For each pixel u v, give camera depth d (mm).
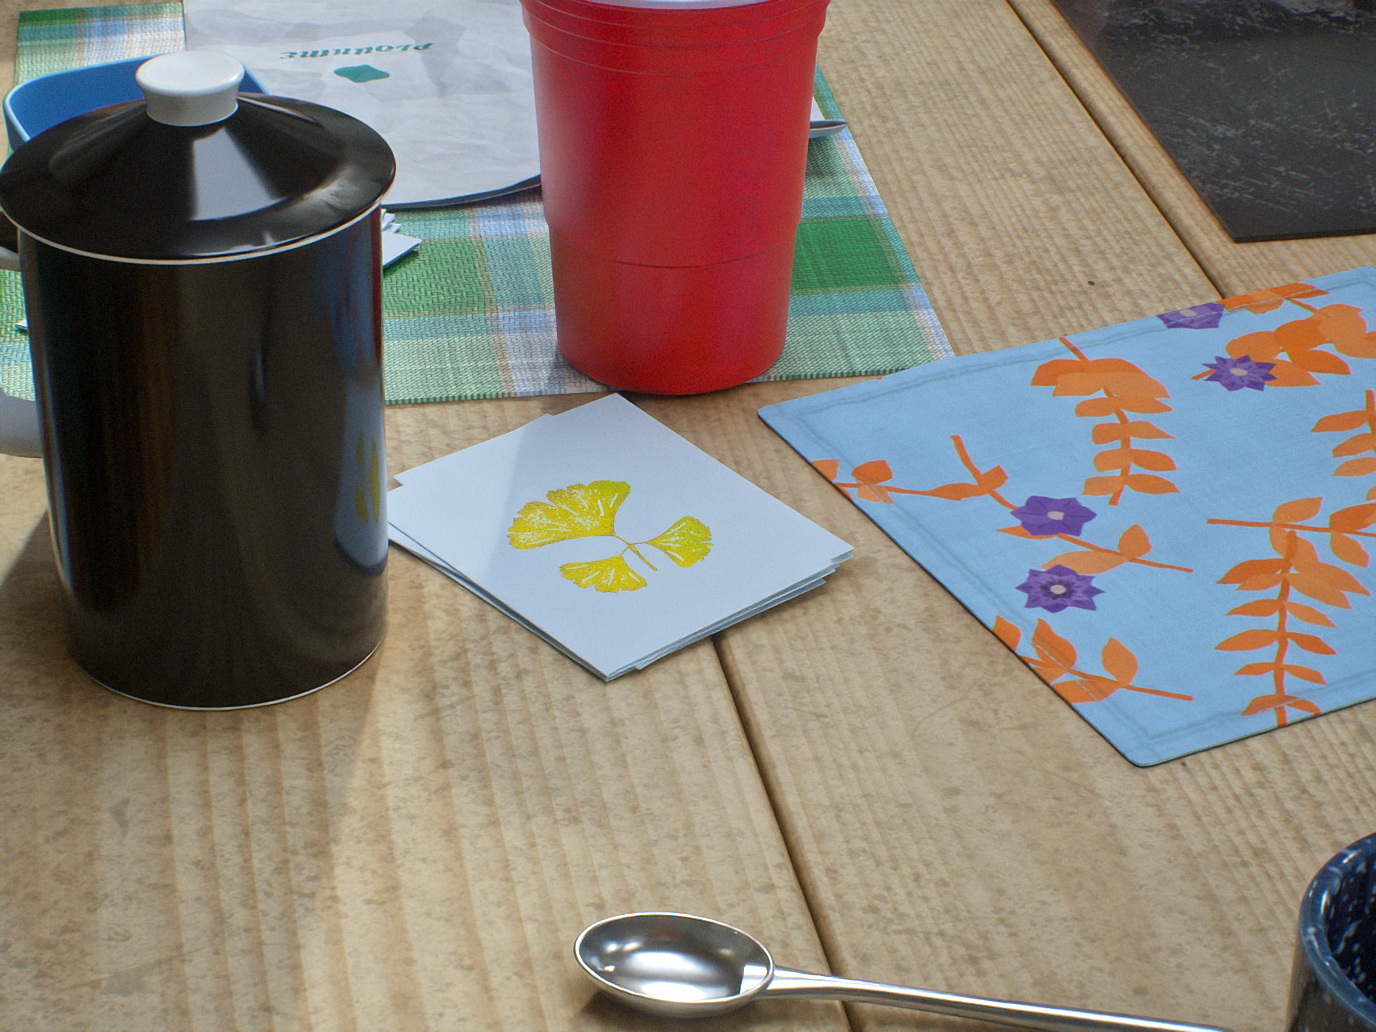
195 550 741
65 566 765
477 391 896
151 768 744
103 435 731
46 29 1118
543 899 704
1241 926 697
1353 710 768
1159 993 677
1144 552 826
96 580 755
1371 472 862
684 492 840
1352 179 1019
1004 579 815
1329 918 582
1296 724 763
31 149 744
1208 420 886
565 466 853
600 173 859
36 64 1091
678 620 791
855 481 856
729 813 731
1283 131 1050
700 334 882
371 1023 667
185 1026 666
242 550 743
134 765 745
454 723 761
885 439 875
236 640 754
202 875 710
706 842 722
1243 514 843
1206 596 809
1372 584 814
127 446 730
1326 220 993
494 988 678
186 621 751
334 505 751
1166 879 711
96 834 722
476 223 986
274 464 735
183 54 733
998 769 747
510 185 994
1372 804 735
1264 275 965
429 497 843
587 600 800
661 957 683
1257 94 1076
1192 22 1129
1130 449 872
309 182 723
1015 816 731
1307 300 948
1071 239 984
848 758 750
